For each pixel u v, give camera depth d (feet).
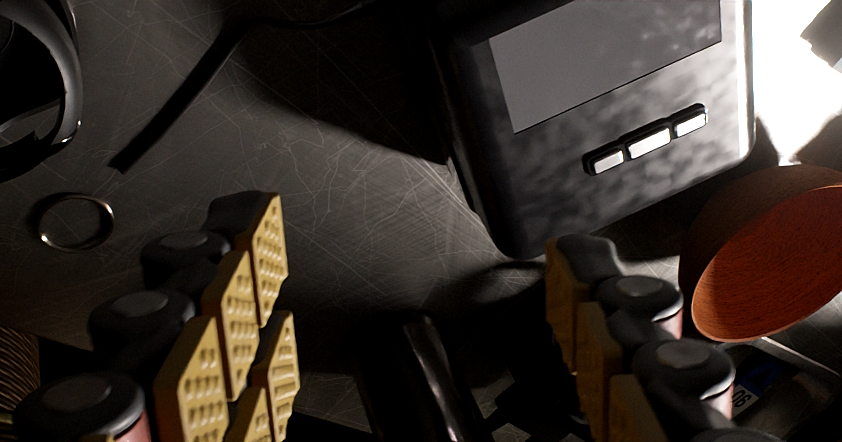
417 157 1.514
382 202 1.553
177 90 1.294
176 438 0.399
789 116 1.743
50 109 1.250
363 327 1.741
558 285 0.609
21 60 1.184
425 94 1.336
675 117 1.273
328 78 1.361
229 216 0.578
